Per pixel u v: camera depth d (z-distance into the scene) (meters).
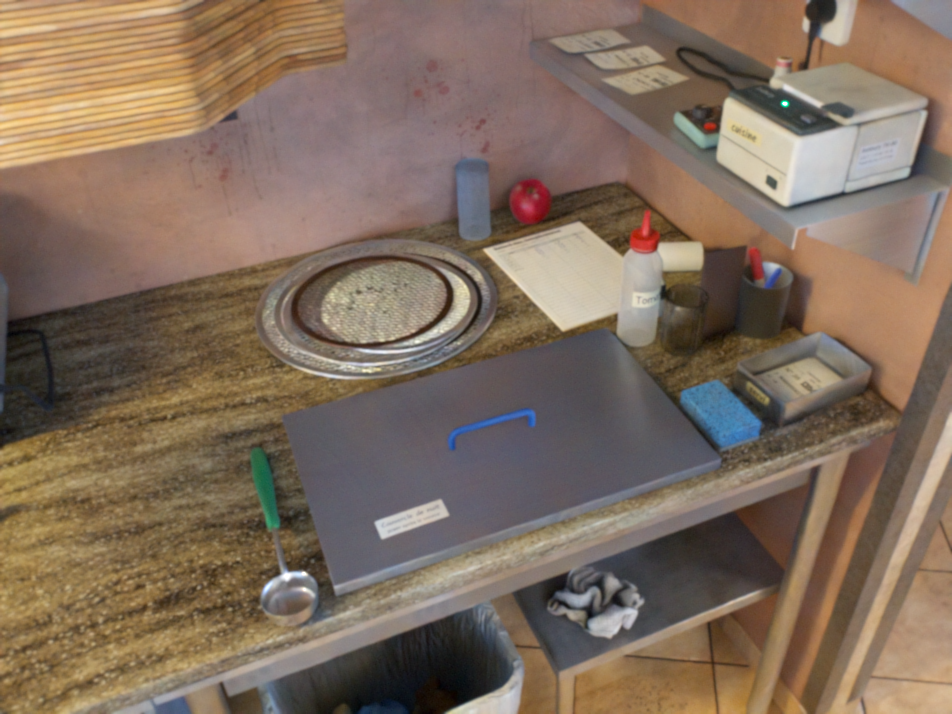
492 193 1.735
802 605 1.641
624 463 1.150
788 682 1.765
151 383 1.347
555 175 1.769
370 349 1.362
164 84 1.017
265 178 1.532
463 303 1.467
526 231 1.679
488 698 1.327
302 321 1.423
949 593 2.027
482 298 1.485
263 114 1.466
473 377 1.303
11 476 1.196
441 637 1.675
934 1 0.911
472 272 1.569
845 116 0.995
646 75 1.410
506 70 1.594
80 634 0.991
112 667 0.956
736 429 1.173
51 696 0.931
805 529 1.409
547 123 1.692
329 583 1.035
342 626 1.011
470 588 1.116
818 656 1.633
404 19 1.467
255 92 1.151
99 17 0.950
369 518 1.089
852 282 1.285
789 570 1.484
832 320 1.348
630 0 1.610
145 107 1.021
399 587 1.027
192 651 0.968
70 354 1.413
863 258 1.251
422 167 1.641
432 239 1.667
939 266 1.127
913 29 1.069
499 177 1.720
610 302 1.471
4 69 0.945
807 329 1.411
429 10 1.475
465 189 1.594
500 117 1.644
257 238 1.592
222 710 1.075
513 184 1.742
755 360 1.284
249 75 1.131
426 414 1.241
